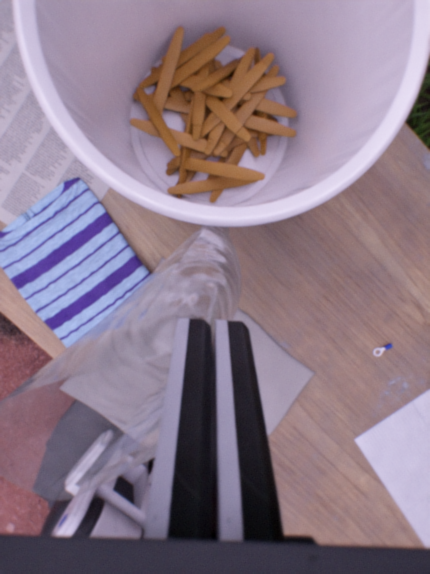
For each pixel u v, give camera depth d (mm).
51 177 503
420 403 571
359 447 574
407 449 579
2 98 489
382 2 289
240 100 473
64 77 281
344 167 267
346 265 541
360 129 299
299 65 437
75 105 286
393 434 574
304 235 533
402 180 533
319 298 544
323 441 570
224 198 518
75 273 510
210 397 75
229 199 519
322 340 552
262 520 51
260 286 537
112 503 885
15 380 1399
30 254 504
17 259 502
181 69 466
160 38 453
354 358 558
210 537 51
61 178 504
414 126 1382
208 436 65
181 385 75
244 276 534
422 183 535
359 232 537
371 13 304
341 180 264
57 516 1116
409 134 526
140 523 895
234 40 482
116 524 798
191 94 480
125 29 391
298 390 557
